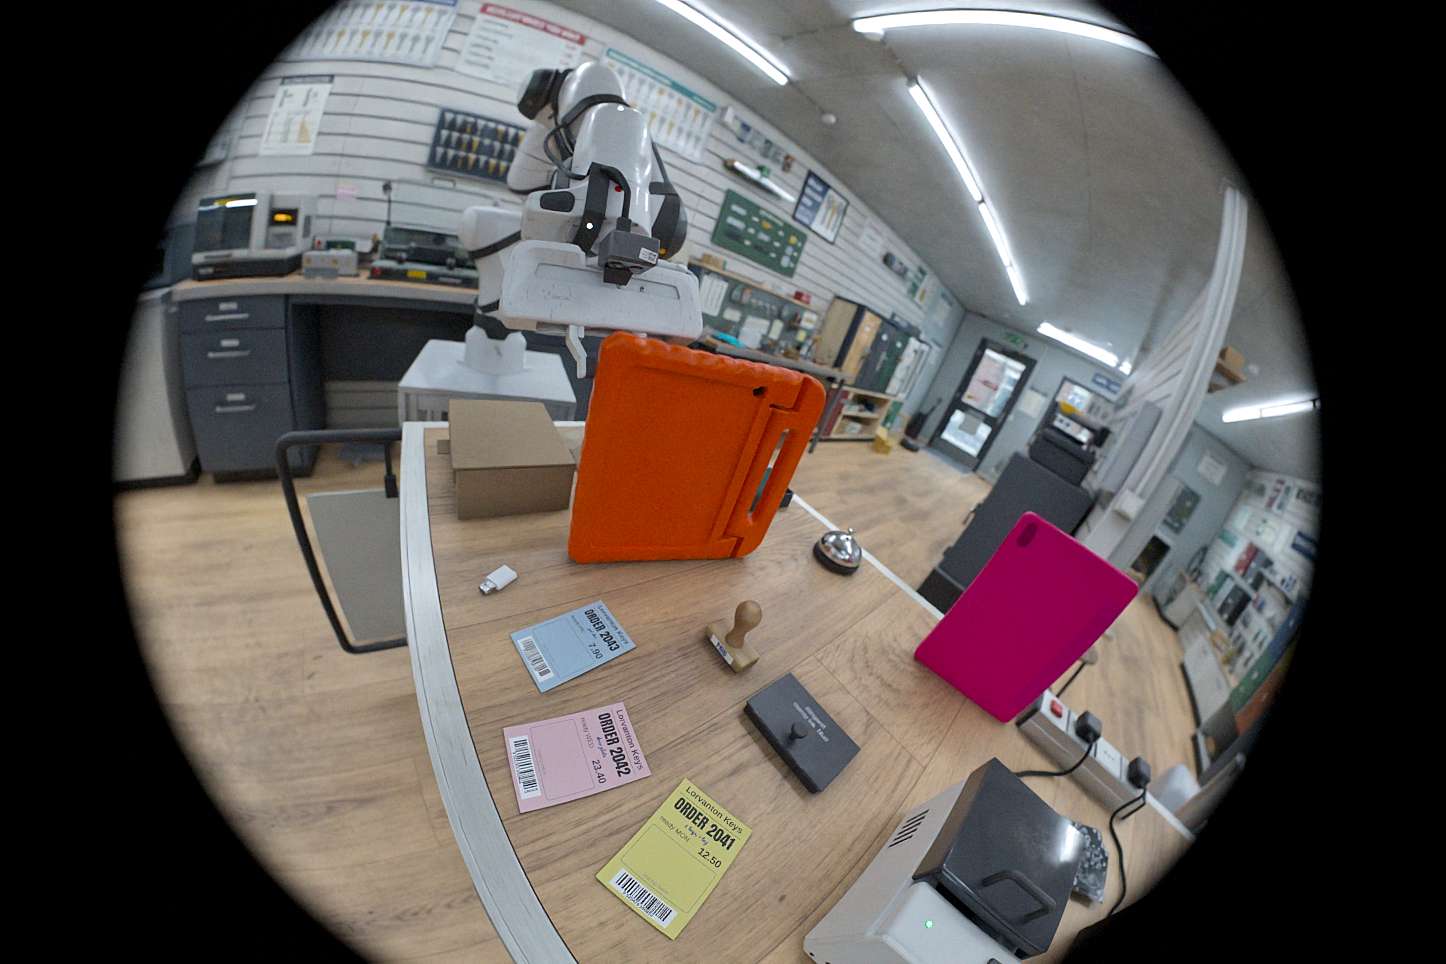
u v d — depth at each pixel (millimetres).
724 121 1939
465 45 1002
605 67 433
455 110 1180
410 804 583
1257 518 2013
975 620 414
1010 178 1546
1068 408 2207
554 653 328
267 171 768
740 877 204
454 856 530
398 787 601
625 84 1538
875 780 301
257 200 635
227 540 813
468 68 1089
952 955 97
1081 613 329
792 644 437
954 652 434
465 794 197
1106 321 2602
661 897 178
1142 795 222
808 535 679
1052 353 4687
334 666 757
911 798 287
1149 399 1203
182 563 614
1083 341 3606
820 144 2208
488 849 171
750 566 548
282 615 770
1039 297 3158
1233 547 2357
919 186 2235
